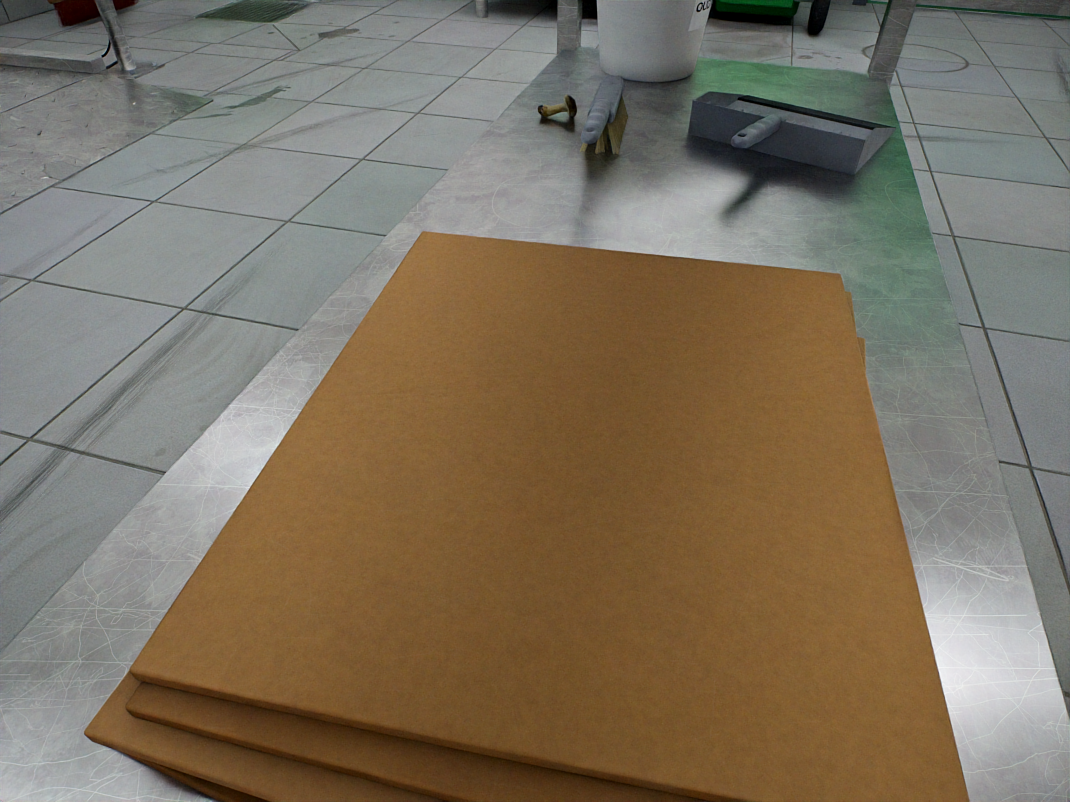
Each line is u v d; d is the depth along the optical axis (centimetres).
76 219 128.4
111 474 80.6
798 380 48.3
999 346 100.3
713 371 49.0
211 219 128.4
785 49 216.1
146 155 150.9
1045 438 85.9
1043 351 99.5
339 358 49.9
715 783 28.6
